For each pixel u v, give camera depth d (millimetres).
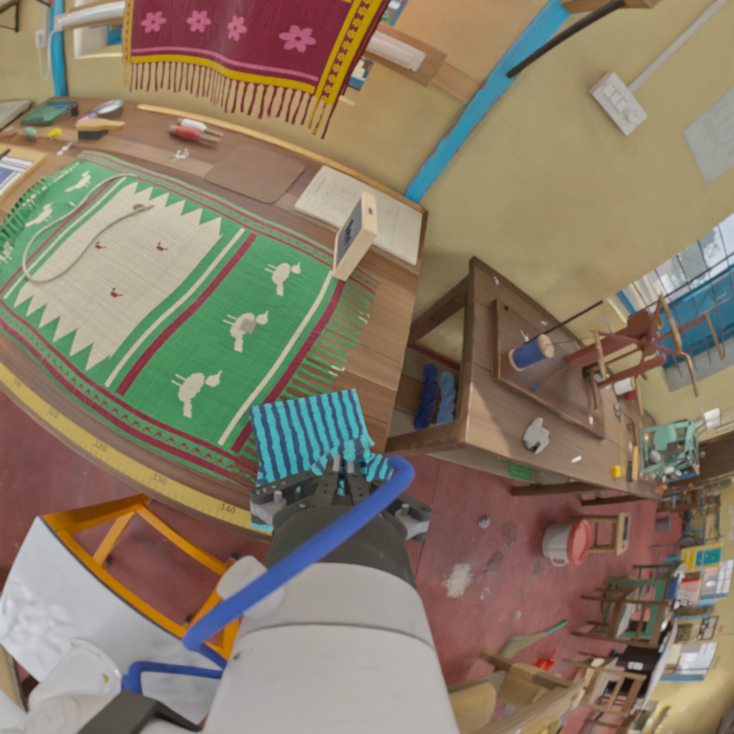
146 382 322
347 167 735
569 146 471
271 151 604
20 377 227
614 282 743
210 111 604
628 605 992
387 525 124
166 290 383
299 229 533
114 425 286
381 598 71
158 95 532
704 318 378
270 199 532
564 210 629
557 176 555
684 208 395
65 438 244
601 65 253
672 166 334
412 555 1121
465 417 609
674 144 284
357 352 479
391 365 496
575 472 701
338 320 488
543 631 1143
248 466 346
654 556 2210
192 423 336
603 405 937
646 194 449
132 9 129
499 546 1302
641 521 2197
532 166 564
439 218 811
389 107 549
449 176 679
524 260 835
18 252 262
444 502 1289
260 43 235
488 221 762
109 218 374
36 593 139
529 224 717
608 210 557
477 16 284
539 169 563
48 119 341
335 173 643
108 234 365
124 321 336
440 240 882
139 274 371
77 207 342
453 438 660
